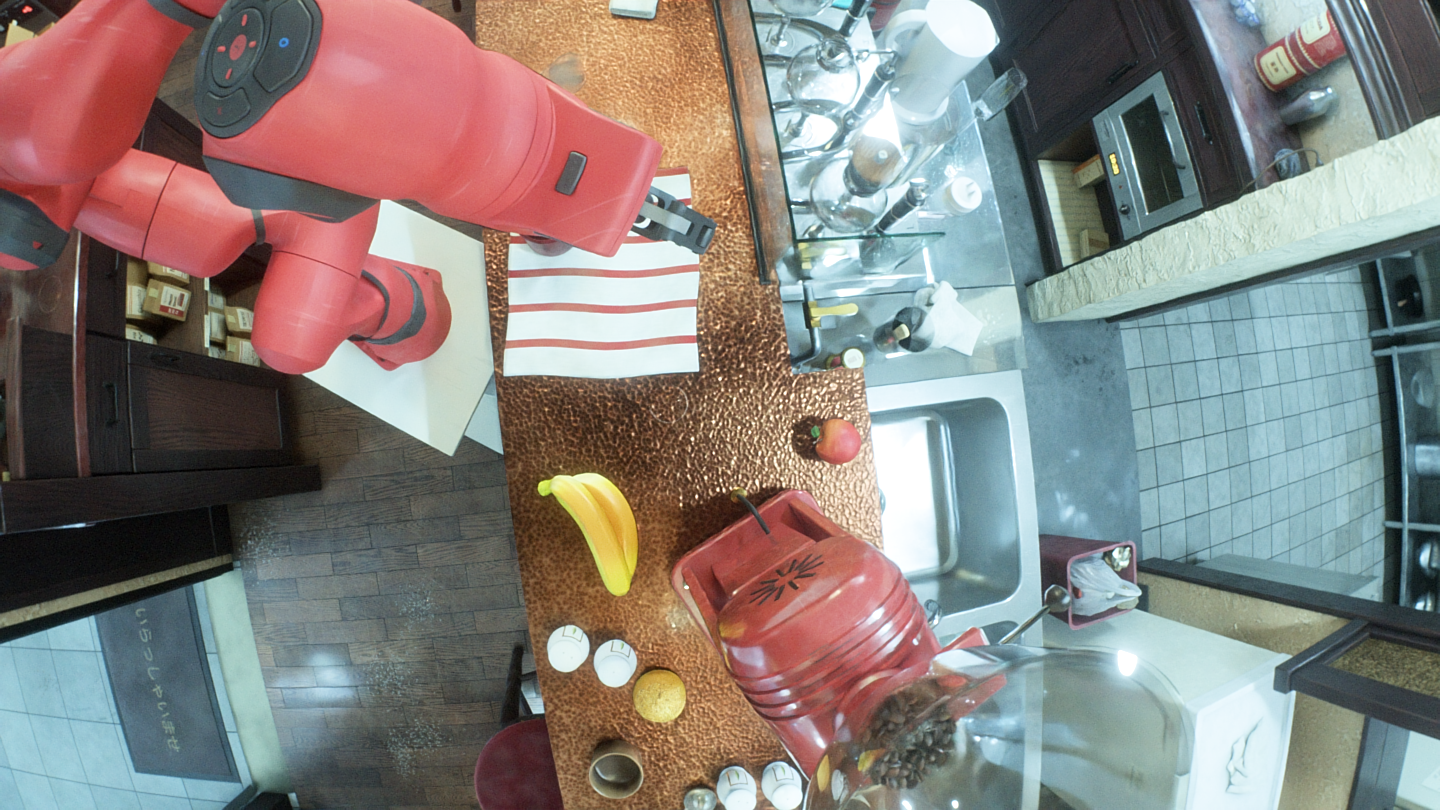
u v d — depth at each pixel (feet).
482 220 0.981
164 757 5.467
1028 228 6.535
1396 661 2.674
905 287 3.640
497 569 5.943
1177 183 4.912
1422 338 6.885
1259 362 6.816
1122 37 4.396
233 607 5.666
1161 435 6.600
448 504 5.930
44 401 2.458
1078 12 4.844
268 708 5.659
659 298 2.758
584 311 2.731
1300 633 3.986
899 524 4.405
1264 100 3.445
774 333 2.795
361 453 5.876
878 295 3.624
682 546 2.728
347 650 5.778
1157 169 4.894
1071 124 5.438
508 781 3.661
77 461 2.695
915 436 4.438
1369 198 2.354
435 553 5.900
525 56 2.756
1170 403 6.635
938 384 3.572
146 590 4.275
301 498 5.803
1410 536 6.486
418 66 0.659
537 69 2.758
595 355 2.726
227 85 0.558
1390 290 6.605
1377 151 2.207
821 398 2.801
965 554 4.287
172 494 3.512
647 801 2.668
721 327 2.778
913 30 3.094
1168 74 3.996
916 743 1.400
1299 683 3.032
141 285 4.008
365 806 5.704
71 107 0.810
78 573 3.479
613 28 2.796
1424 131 1.844
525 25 2.762
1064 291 5.798
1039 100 5.873
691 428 2.750
